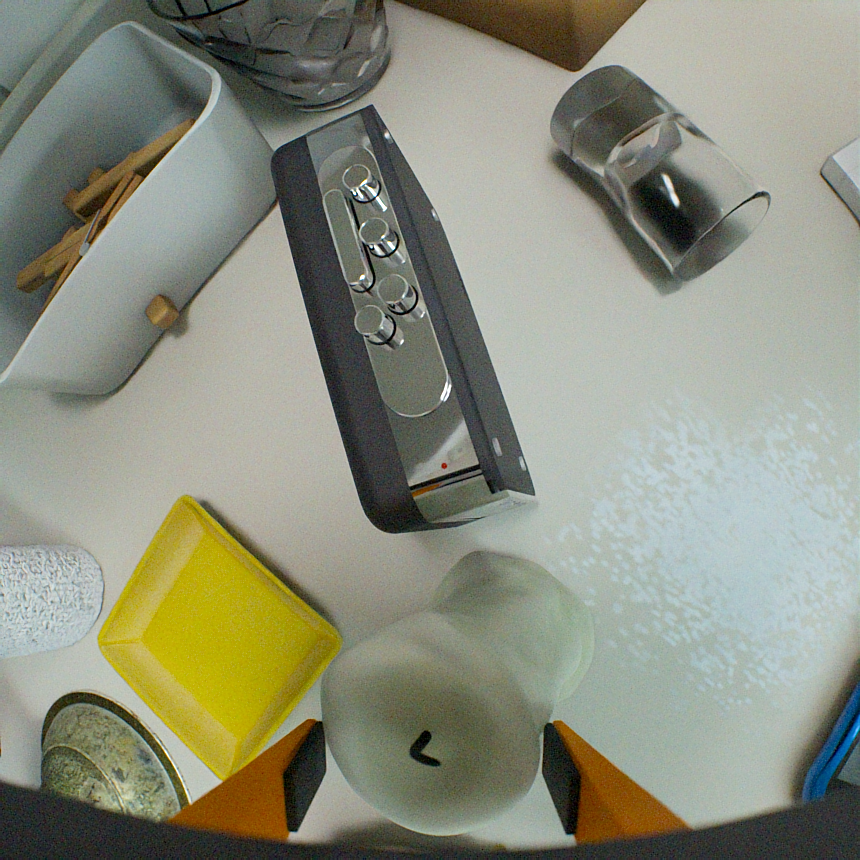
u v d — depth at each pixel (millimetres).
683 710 204
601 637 214
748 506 206
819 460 201
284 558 246
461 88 249
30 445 288
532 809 213
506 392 231
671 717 205
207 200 224
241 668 240
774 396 207
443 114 249
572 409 225
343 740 119
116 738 246
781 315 209
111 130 260
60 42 245
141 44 226
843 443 199
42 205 261
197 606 248
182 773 249
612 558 216
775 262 211
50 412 286
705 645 205
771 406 207
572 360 227
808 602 197
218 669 243
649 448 216
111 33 216
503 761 109
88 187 249
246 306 261
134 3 256
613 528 217
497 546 227
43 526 280
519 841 212
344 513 242
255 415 255
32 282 256
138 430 269
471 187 243
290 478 248
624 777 92
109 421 274
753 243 214
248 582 243
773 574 201
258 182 240
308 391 250
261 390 255
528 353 231
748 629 201
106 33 214
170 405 266
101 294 215
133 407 271
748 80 218
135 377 273
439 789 116
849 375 200
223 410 259
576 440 224
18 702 279
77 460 278
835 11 209
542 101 239
